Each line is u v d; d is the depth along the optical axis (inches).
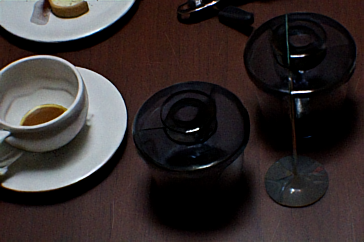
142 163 41.18
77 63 44.86
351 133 41.00
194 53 44.49
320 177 39.62
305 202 39.07
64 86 42.21
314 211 38.95
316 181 39.48
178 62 44.27
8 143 40.50
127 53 44.91
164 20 45.89
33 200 40.64
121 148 41.75
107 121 41.98
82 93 40.07
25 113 42.33
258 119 41.92
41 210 40.31
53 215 40.10
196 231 38.96
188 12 45.13
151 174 40.80
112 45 45.29
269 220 38.92
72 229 39.61
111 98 42.50
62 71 41.73
